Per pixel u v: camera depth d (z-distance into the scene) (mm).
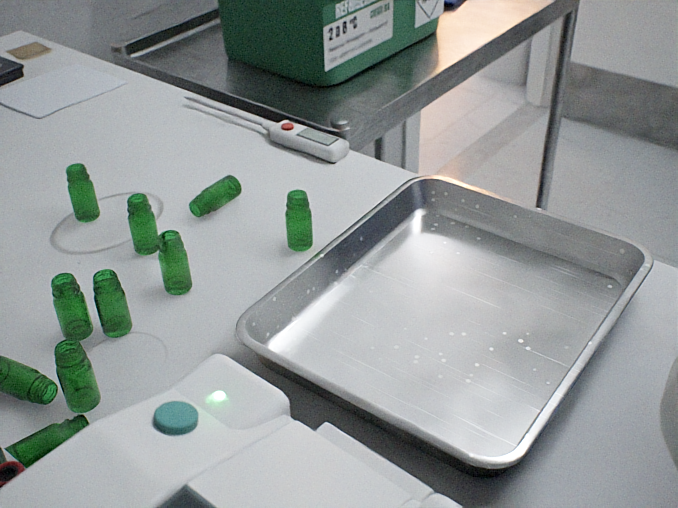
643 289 602
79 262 646
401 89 1061
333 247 605
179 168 766
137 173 760
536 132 2691
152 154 789
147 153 791
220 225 685
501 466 436
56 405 520
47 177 758
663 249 2139
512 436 489
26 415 513
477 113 2815
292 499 291
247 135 817
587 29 2559
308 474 305
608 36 2526
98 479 288
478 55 1122
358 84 1077
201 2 1345
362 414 495
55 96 898
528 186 2413
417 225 676
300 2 1007
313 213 697
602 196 2359
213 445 310
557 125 1489
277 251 652
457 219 681
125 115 861
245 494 290
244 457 308
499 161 2539
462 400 514
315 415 508
